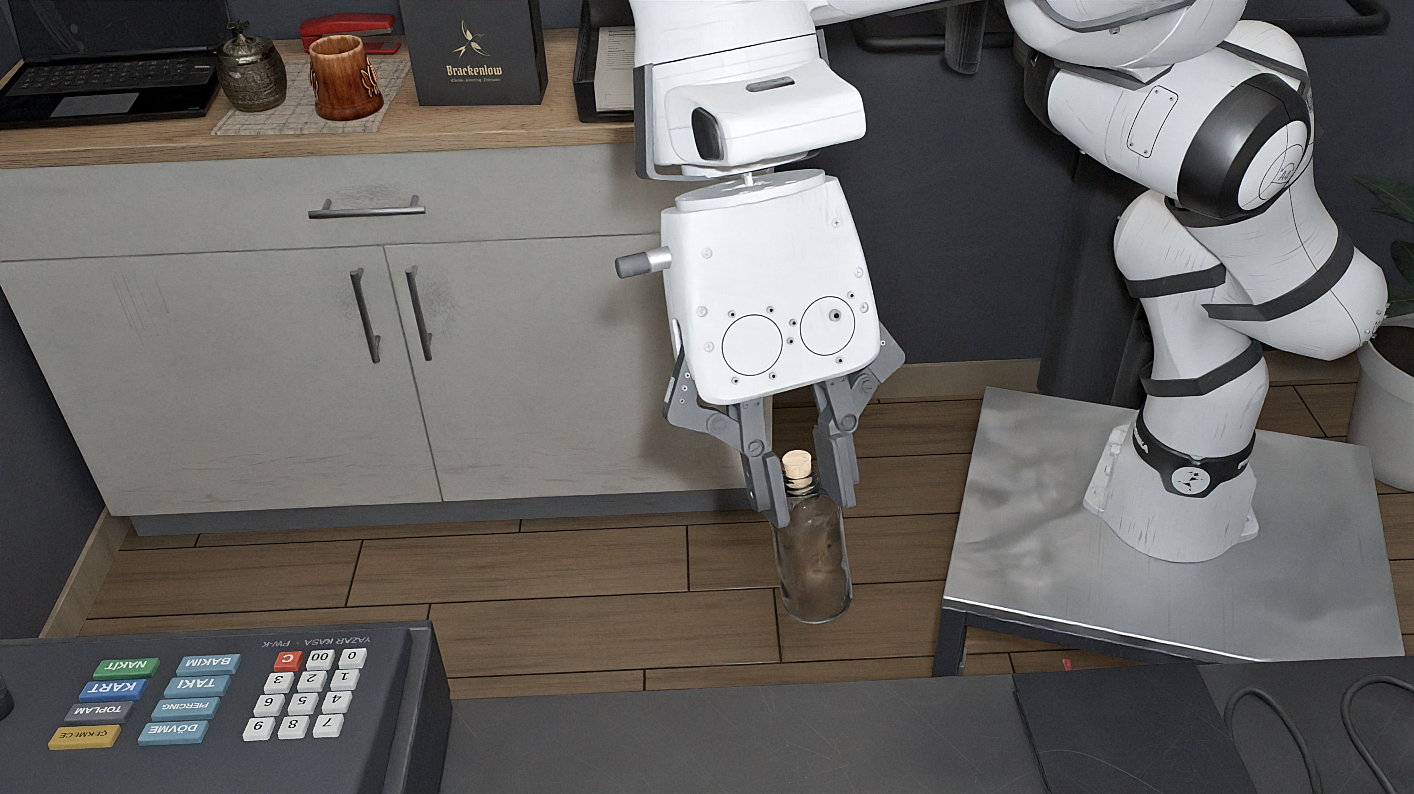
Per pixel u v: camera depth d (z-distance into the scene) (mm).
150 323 1898
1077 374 2167
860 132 517
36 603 1971
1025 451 1459
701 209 570
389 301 1887
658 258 585
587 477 2138
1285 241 1031
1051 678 992
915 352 2455
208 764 794
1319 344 1081
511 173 1754
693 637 2036
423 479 2127
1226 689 1007
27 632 1942
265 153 1704
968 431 2426
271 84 1731
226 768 790
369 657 886
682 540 2213
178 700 844
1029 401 1532
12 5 1861
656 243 1837
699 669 1983
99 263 1825
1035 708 969
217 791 772
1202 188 834
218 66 1716
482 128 1702
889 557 2165
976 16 1491
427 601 2115
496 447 2086
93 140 1706
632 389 2015
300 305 1886
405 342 1944
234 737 816
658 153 574
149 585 2163
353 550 2216
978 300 2379
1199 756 931
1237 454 1238
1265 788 935
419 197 1773
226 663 877
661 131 564
